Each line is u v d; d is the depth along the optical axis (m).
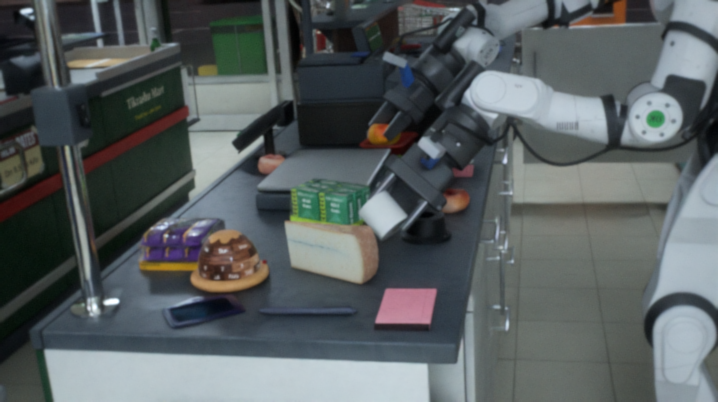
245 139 2.096
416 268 1.377
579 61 4.167
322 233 1.345
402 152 1.983
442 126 1.324
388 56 1.679
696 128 1.323
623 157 4.270
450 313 1.209
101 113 3.687
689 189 1.605
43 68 1.183
